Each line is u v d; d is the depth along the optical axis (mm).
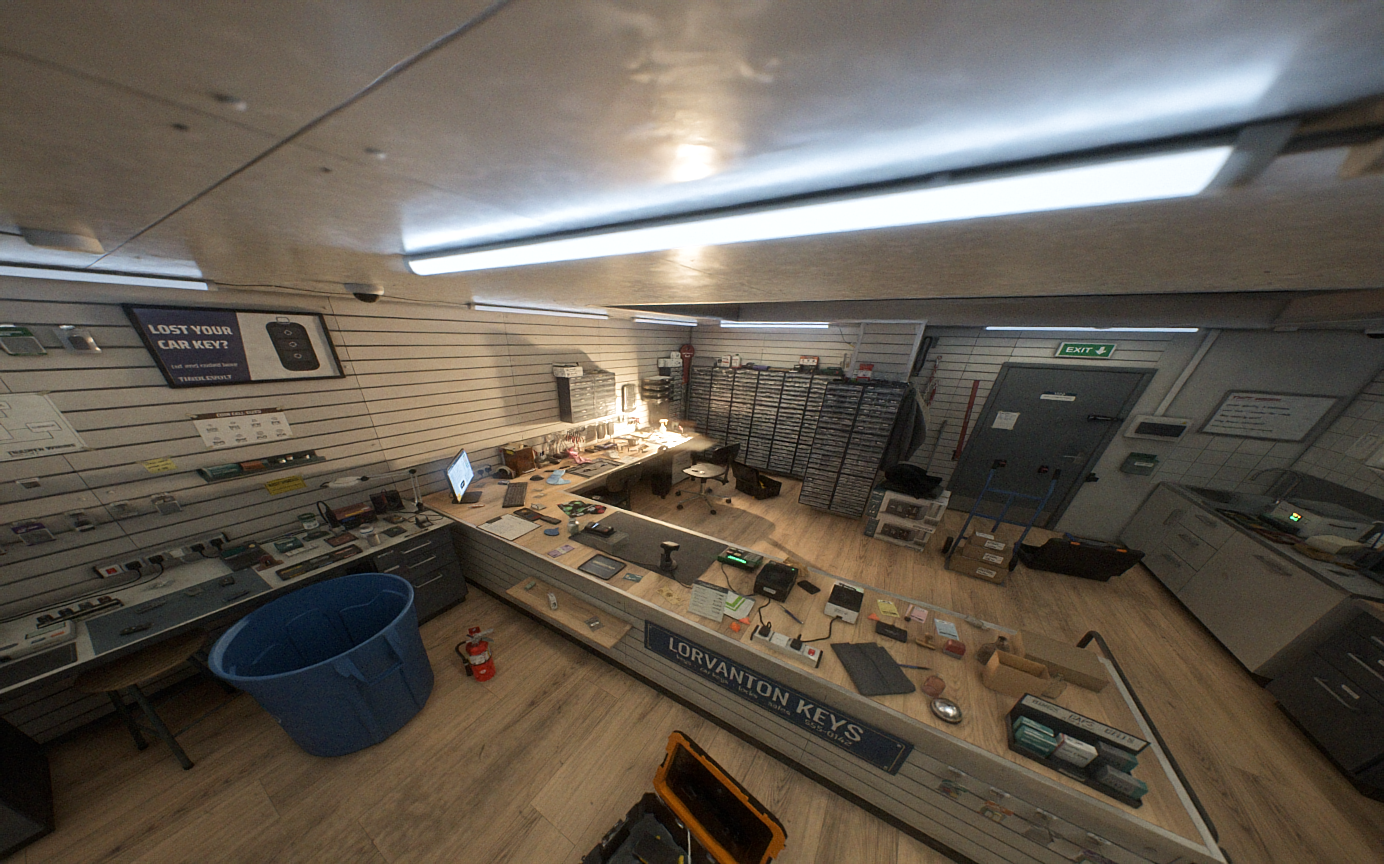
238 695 1689
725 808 1226
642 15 186
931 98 243
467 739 1695
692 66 220
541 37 202
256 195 459
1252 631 2122
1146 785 942
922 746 1209
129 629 1374
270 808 1434
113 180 422
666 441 4118
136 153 353
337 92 253
